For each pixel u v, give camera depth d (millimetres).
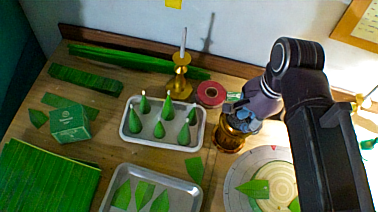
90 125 770
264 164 640
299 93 356
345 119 283
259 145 786
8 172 645
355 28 624
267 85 477
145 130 777
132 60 859
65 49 905
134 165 698
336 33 656
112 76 863
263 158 695
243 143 781
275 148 713
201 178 720
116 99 822
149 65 862
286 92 379
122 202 663
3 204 602
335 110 294
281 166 643
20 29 887
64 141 716
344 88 838
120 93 832
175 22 779
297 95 357
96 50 867
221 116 700
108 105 809
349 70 765
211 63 875
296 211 585
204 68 904
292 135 366
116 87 819
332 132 323
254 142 789
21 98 926
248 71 865
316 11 630
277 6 650
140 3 744
